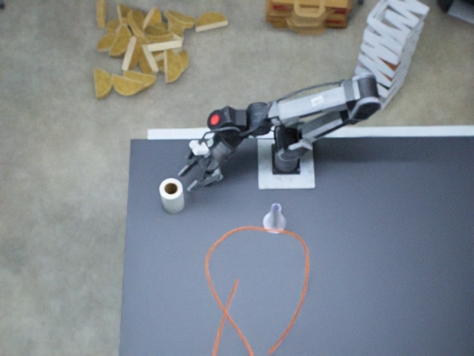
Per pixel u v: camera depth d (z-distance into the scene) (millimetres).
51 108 3288
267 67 3374
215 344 2085
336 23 3407
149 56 3316
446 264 2179
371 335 2095
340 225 2228
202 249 2198
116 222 3071
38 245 3031
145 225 2228
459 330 2101
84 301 2937
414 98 3308
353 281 2158
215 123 2044
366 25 3465
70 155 3195
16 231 3055
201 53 3405
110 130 3244
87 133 3238
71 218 3078
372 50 3025
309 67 3374
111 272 2984
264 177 2282
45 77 3353
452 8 3440
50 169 3169
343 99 1979
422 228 2224
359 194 2269
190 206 2253
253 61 3387
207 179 2132
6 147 3211
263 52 3407
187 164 2176
